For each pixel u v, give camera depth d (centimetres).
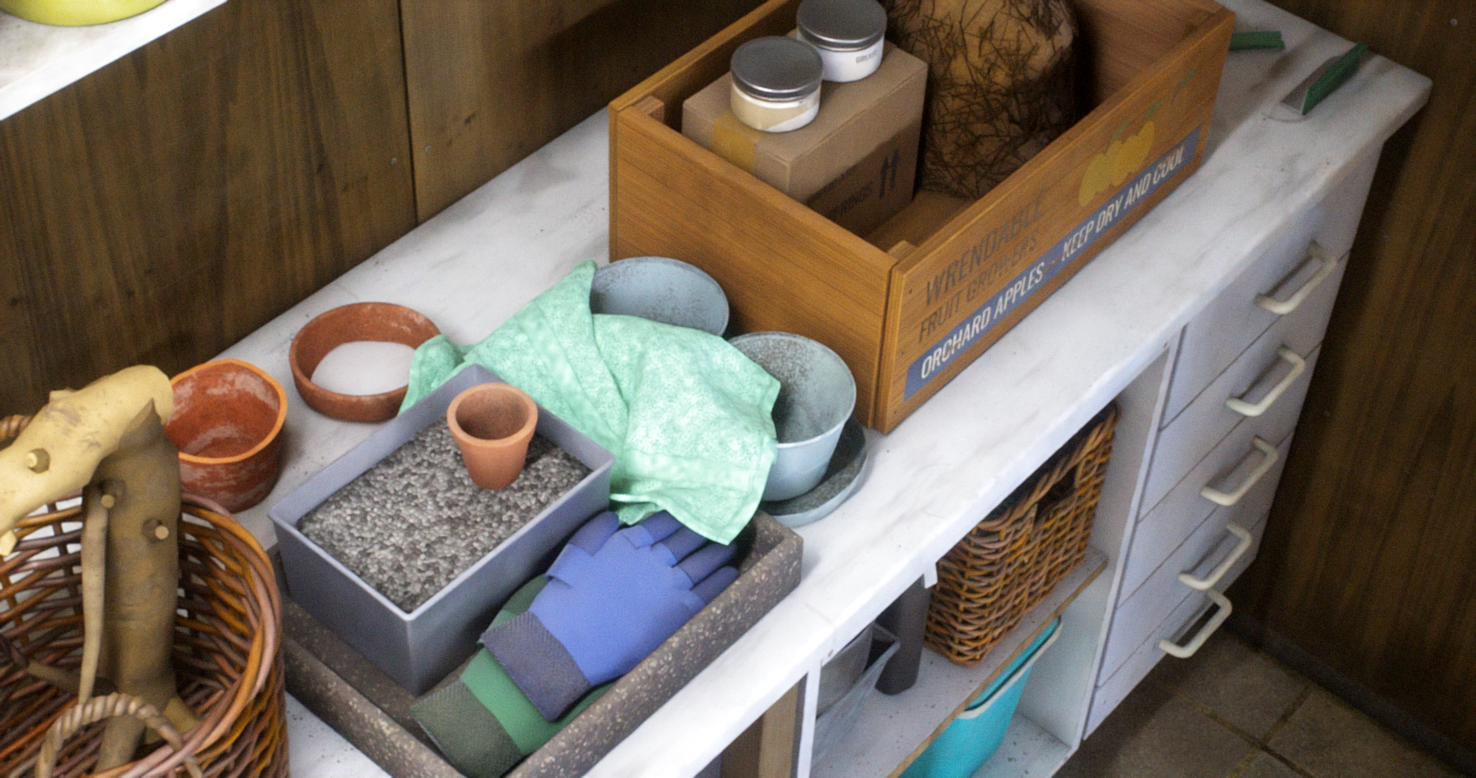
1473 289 243.2
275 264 195.4
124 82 170.6
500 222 209.6
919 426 192.4
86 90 168.0
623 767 165.3
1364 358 258.9
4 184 166.2
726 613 170.1
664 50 226.7
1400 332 253.3
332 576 164.5
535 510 170.7
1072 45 209.2
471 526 169.7
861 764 218.4
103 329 182.4
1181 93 205.4
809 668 176.0
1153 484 235.0
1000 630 227.0
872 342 184.4
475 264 205.1
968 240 184.2
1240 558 281.0
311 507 169.7
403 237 207.5
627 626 167.9
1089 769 283.1
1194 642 270.1
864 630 201.0
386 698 166.7
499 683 164.2
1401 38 232.5
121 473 142.2
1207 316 220.9
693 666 170.1
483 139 210.1
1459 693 277.1
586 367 182.0
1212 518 260.7
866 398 189.0
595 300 192.4
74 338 180.2
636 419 178.6
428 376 187.9
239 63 179.4
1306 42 236.3
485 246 207.0
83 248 176.0
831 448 182.4
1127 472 230.2
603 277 192.1
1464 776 286.2
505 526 169.5
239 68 179.7
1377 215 246.8
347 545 167.4
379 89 194.7
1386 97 229.8
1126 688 268.5
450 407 169.4
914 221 210.1
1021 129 208.3
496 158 213.2
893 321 181.8
